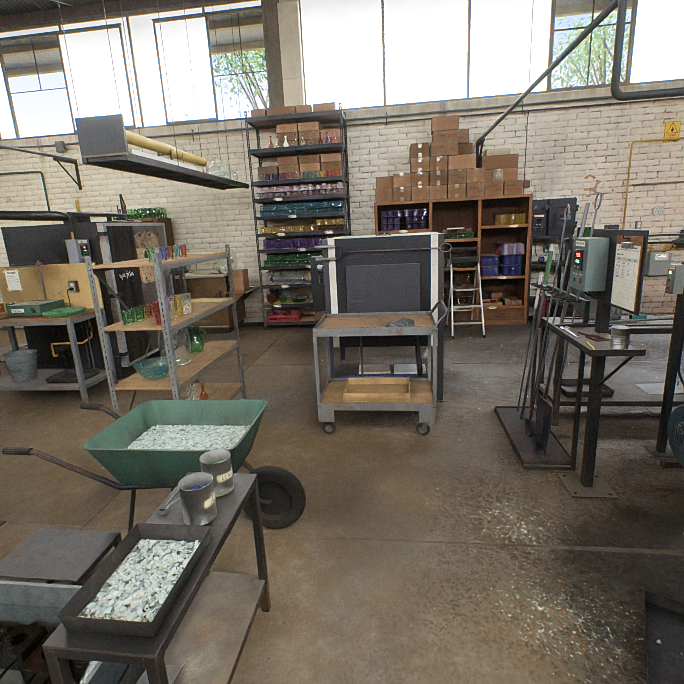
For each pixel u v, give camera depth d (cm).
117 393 451.0
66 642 103.4
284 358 542.4
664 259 634.2
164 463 203.8
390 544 218.5
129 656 100.2
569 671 153.3
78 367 411.1
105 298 473.7
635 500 242.0
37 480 294.3
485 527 227.0
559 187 651.8
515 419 338.2
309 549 218.0
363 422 355.1
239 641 153.1
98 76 699.5
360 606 183.9
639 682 148.6
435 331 303.9
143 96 701.8
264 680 155.7
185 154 506.1
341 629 173.9
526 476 269.7
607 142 629.9
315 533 229.2
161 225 566.2
